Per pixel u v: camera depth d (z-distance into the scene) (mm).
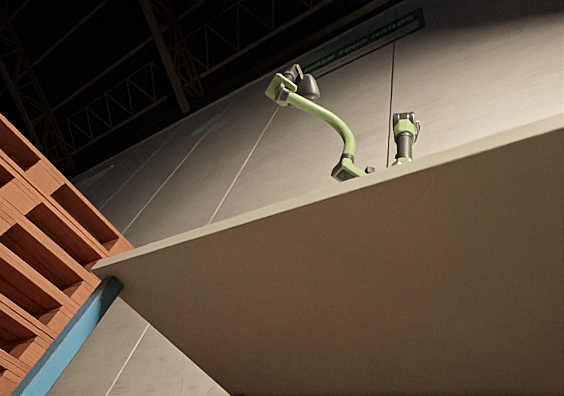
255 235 639
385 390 866
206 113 5589
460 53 2382
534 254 523
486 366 714
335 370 864
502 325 631
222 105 5406
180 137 5175
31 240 1618
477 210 501
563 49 1783
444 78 2216
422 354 740
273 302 752
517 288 571
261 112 3876
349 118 2499
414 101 2184
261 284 723
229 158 3206
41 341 1520
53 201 1701
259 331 836
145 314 918
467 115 1766
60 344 708
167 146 5162
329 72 3691
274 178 2371
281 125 3165
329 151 2257
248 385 1034
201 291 791
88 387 1654
